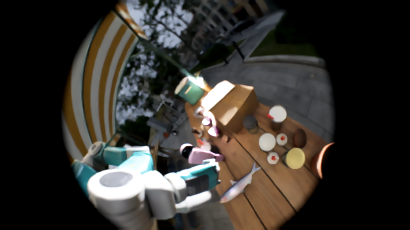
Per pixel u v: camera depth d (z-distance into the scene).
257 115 0.303
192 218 0.582
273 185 0.107
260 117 0.285
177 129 3.171
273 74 0.881
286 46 0.536
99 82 0.411
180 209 0.159
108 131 0.948
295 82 0.489
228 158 0.316
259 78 1.150
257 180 0.163
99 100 0.520
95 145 0.094
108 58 0.372
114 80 0.730
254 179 0.174
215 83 2.589
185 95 0.861
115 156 0.121
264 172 0.162
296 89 0.473
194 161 0.189
